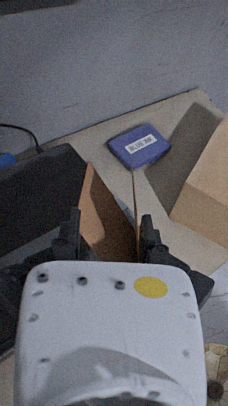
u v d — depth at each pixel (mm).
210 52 646
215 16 567
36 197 435
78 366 148
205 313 513
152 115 625
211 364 408
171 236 543
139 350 163
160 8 469
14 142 484
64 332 160
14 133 470
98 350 156
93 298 181
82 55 443
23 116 457
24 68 398
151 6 456
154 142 581
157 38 515
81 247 433
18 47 372
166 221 550
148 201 551
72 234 230
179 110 656
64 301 175
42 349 151
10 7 331
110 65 494
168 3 472
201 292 237
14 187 428
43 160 458
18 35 360
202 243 560
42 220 427
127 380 135
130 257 344
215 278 542
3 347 358
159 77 600
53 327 161
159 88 628
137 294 193
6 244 399
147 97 625
